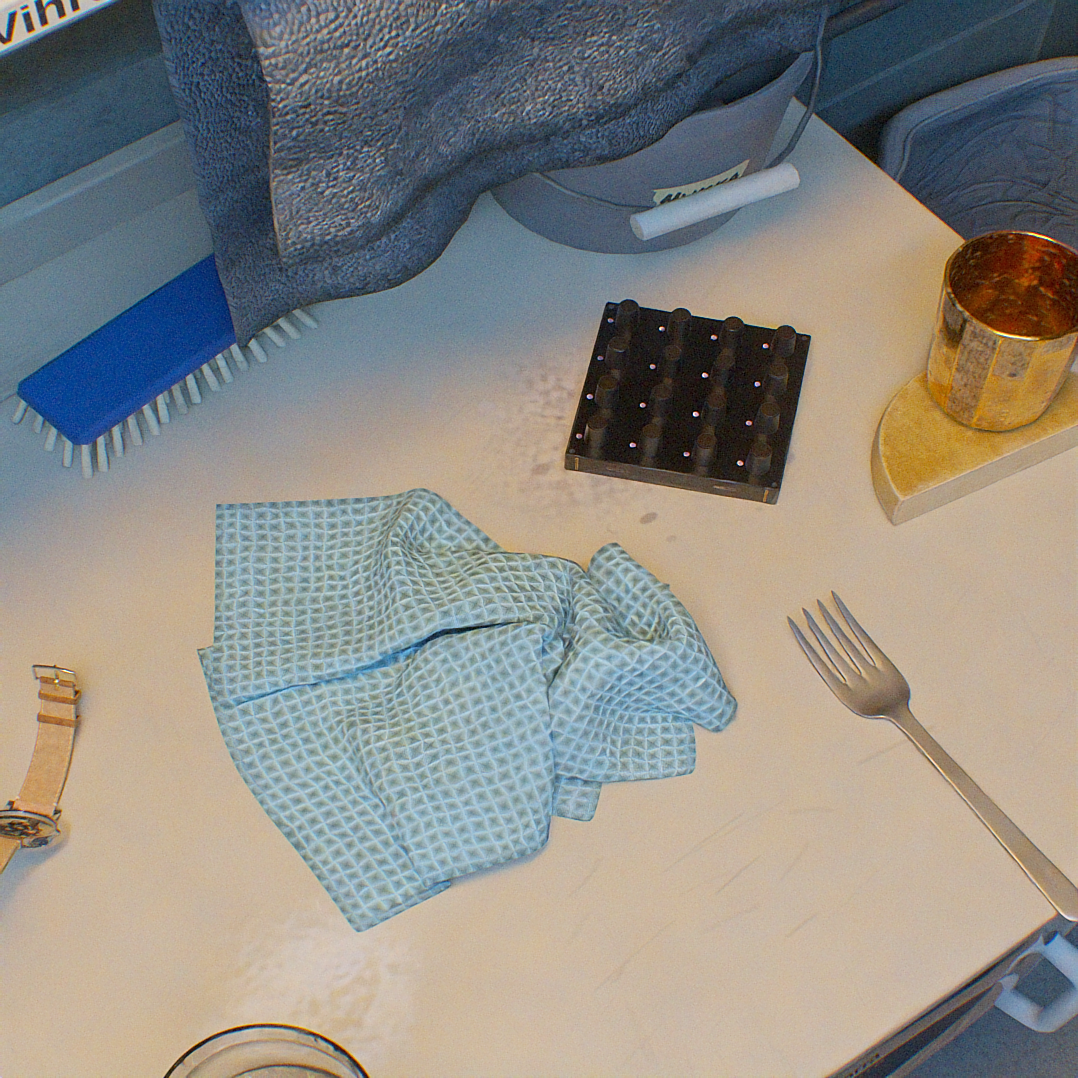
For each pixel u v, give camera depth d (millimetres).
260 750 974
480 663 960
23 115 1034
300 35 638
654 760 970
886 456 1034
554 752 952
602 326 1084
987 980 1204
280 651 989
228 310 1061
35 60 1005
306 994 916
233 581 1020
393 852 949
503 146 779
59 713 965
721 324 1086
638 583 989
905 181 1545
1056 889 943
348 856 947
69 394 1034
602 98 773
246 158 804
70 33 1004
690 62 801
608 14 727
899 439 1040
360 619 997
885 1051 1152
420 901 938
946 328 984
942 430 1043
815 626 1004
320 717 983
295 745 976
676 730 981
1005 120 1547
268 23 631
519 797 936
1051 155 1582
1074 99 1500
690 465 1042
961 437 1040
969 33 1607
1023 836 956
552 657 965
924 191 1602
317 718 983
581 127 785
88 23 1006
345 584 1015
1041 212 1674
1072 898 941
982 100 1455
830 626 1006
